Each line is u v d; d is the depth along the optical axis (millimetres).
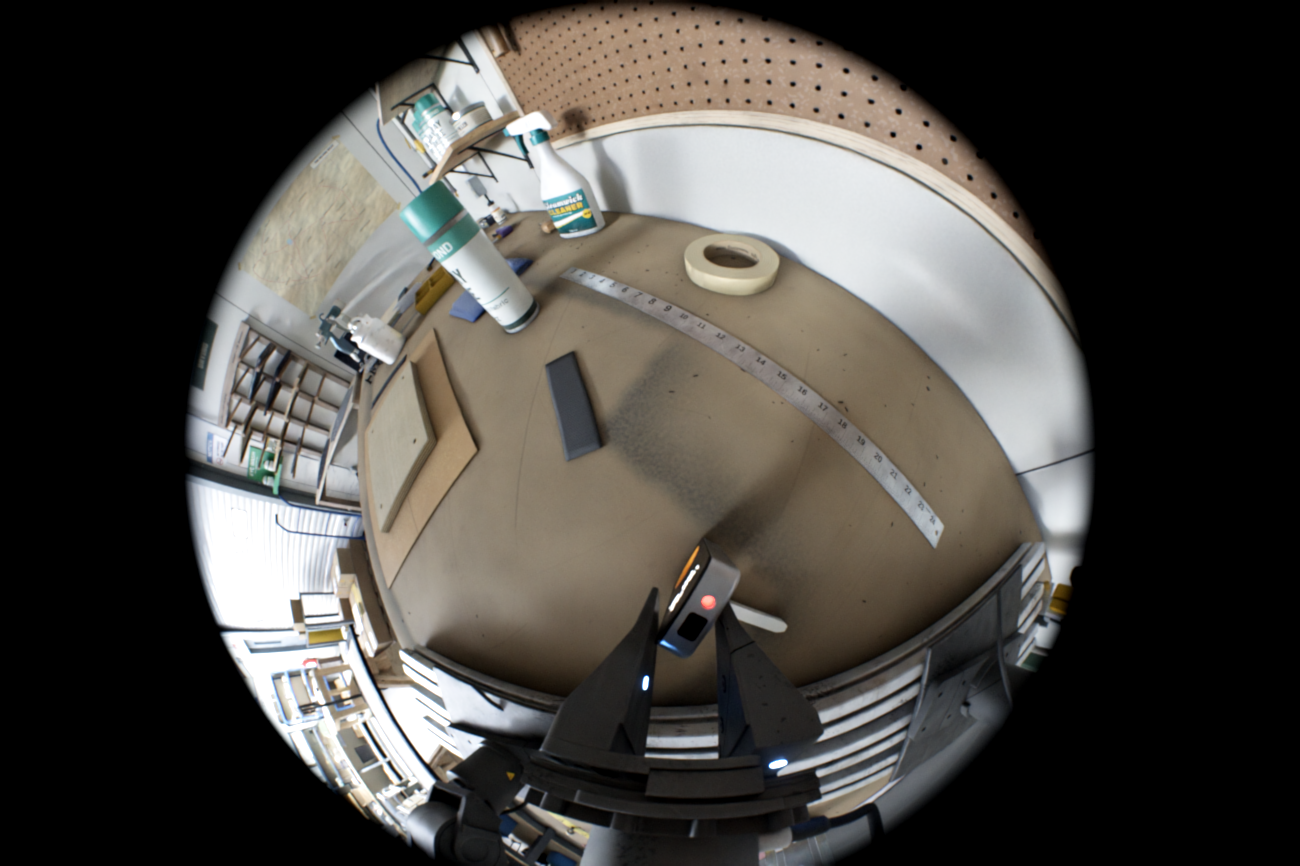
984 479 109
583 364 260
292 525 748
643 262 294
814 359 203
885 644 114
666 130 158
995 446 107
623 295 278
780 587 161
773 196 181
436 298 476
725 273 227
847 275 201
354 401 849
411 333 472
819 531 165
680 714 132
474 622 209
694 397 220
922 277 114
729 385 216
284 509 656
